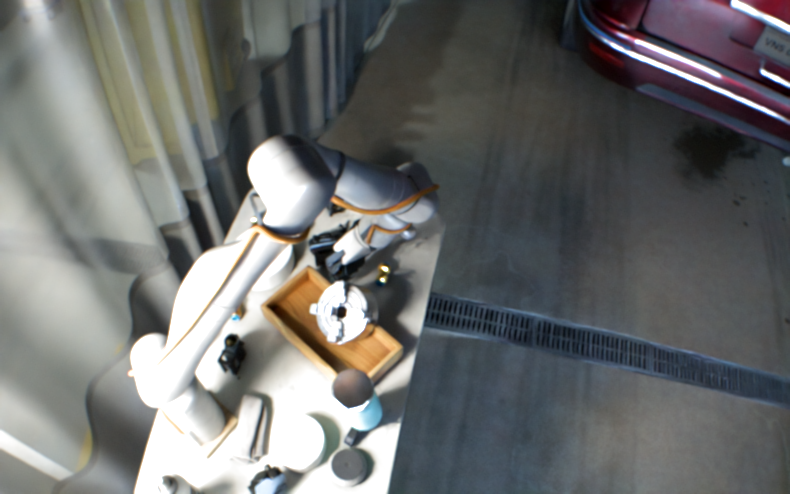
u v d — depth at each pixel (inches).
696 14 75.21
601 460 79.51
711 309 93.92
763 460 84.37
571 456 78.96
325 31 74.09
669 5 75.35
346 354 47.11
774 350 93.45
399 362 48.13
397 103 100.69
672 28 79.54
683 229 100.25
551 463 78.06
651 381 85.94
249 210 51.55
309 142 24.62
